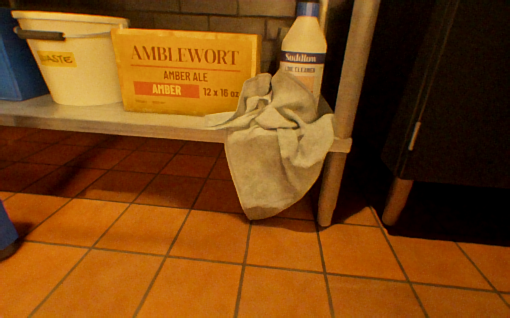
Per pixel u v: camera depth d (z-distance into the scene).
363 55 0.436
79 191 0.682
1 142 0.937
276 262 0.499
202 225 0.585
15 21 0.598
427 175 0.494
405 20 0.525
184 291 0.434
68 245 0.513
